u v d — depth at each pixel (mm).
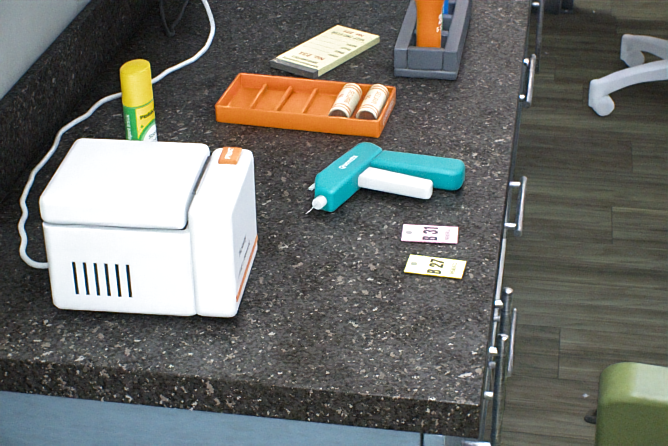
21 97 1478
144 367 1184
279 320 1246
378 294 1282
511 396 2613
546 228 3169
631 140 3563
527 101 1847
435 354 1197
